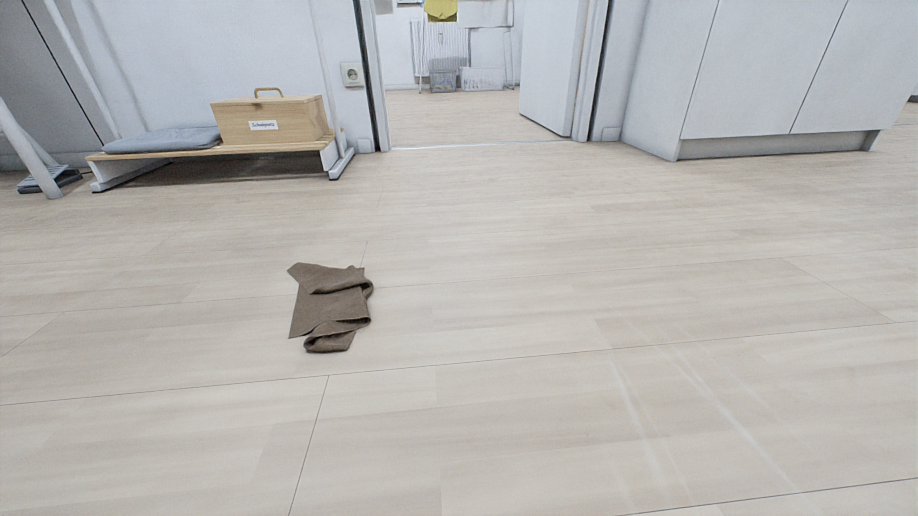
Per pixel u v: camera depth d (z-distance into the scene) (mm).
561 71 1613
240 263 703
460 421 385
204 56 1279
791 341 477
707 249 702
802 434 362
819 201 903
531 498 317
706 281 605
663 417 383
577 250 713
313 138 1180
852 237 730
